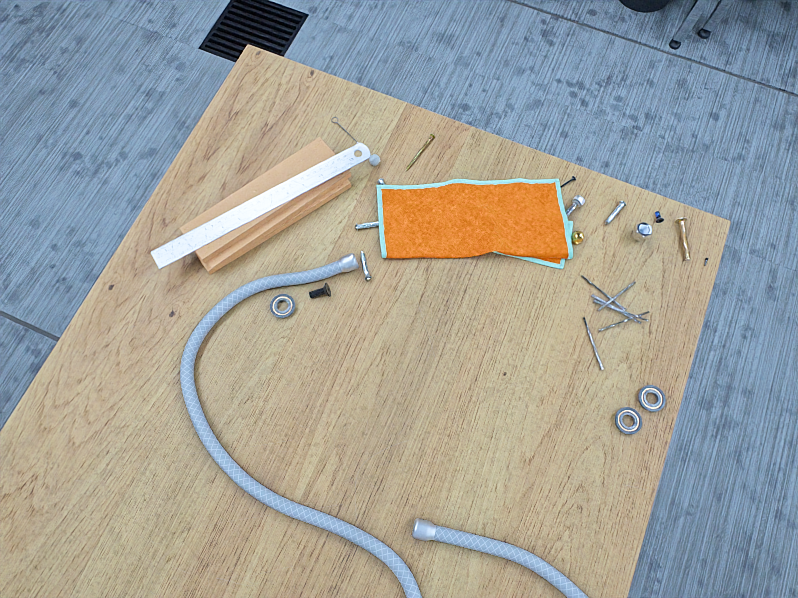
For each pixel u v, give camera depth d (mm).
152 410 735
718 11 1927
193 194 833
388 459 716
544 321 773
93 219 1814
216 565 678
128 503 700
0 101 1954
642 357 757
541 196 829
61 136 1910
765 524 1529
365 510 697
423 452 719
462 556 681
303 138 863
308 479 709
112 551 683
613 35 2049
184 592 669
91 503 700
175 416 733
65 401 739
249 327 770
